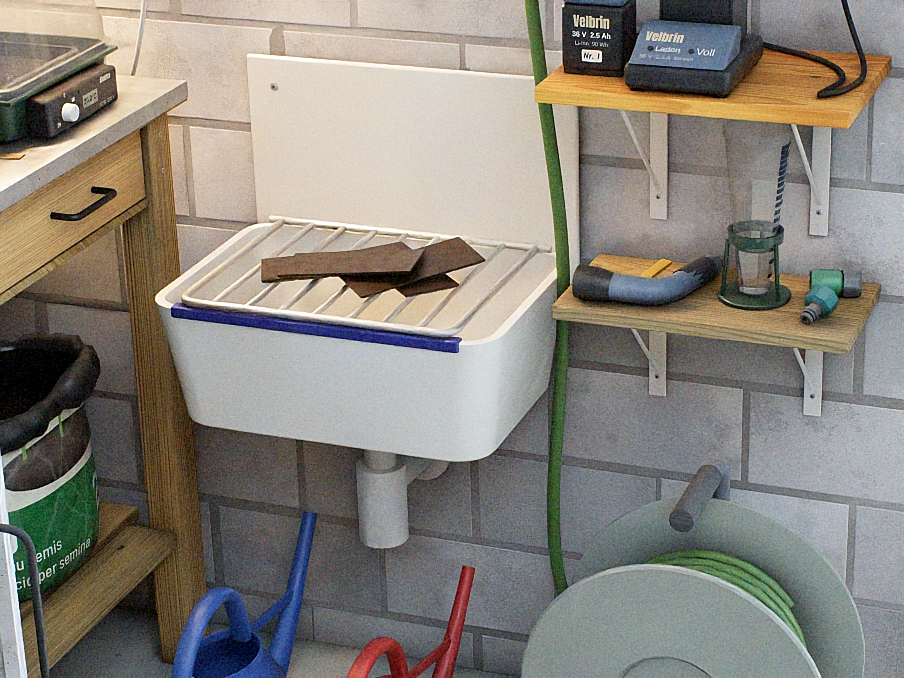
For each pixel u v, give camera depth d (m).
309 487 3.229
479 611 3.202
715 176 2.823
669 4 2.603
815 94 2.545
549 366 2.918
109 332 3.256
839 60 2.667
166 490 3.166
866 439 2.882
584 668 2.690
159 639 3.348
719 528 2.760
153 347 3.081
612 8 2.598
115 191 2.836
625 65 2.566
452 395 2.697
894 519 2.910
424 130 2.933
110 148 2.885
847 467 2.906
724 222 2.841
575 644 2.683
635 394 2.980
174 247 3.058
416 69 2.905
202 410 2.852
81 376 2.976
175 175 3.114
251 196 3.082
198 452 3.278
